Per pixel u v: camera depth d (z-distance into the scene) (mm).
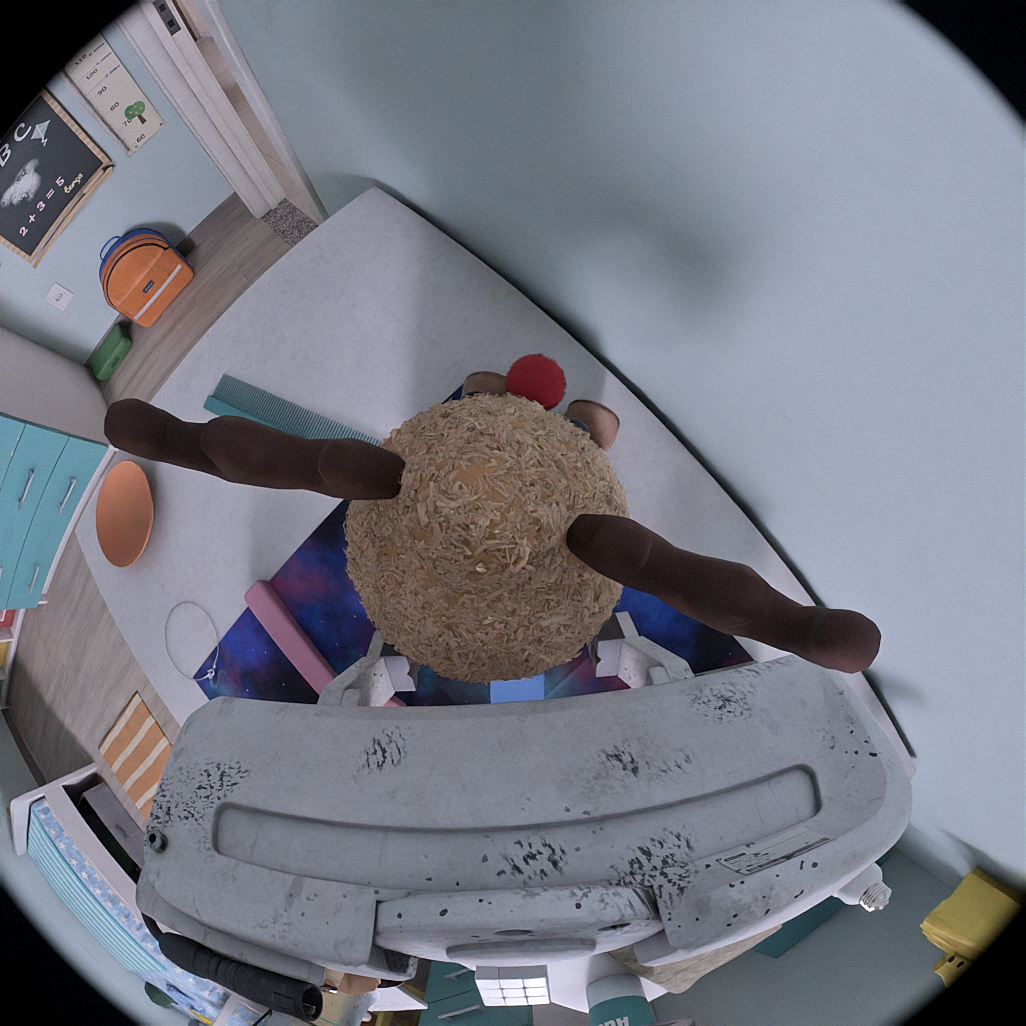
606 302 238
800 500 224
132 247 798
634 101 102
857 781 64
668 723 96
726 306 164
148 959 421
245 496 276
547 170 171
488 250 290
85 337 960
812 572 268
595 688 267
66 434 789
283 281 290
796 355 150
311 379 283
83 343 968
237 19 121
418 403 282
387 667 141
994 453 83
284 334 286
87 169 465
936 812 273
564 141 145
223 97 604
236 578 271
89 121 321
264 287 289
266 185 1047
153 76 339
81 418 900
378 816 76
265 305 288
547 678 268
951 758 201
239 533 274
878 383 121
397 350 285
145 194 768
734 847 64
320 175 391
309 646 258
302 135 312
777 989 449
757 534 277
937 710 199
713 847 65
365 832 74
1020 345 53
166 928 614
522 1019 466
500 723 101
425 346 285
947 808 239
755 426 214
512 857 69
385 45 131
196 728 91
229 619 268
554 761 90
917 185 53
